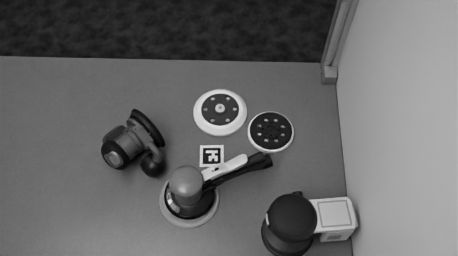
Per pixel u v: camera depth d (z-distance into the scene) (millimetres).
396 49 744
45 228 1041
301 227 886
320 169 1103
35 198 1080
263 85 1236
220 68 1270
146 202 1069
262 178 1094
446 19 561
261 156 1015
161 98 1222
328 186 1079
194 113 1180
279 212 903
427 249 599
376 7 866
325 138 1147
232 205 1060
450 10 551
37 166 1124
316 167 1106
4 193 1089
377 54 851
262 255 999
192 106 1206
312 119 1177
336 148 1132
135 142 1050
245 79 1248
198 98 1219
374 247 836
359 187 955
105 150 1029
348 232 916
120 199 1074
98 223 1045
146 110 1203
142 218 1049
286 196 926
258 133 1146
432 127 594
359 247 942
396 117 735
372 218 854
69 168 1119
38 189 1092
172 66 1277
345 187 1077
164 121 1184
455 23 537
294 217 894
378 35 848
